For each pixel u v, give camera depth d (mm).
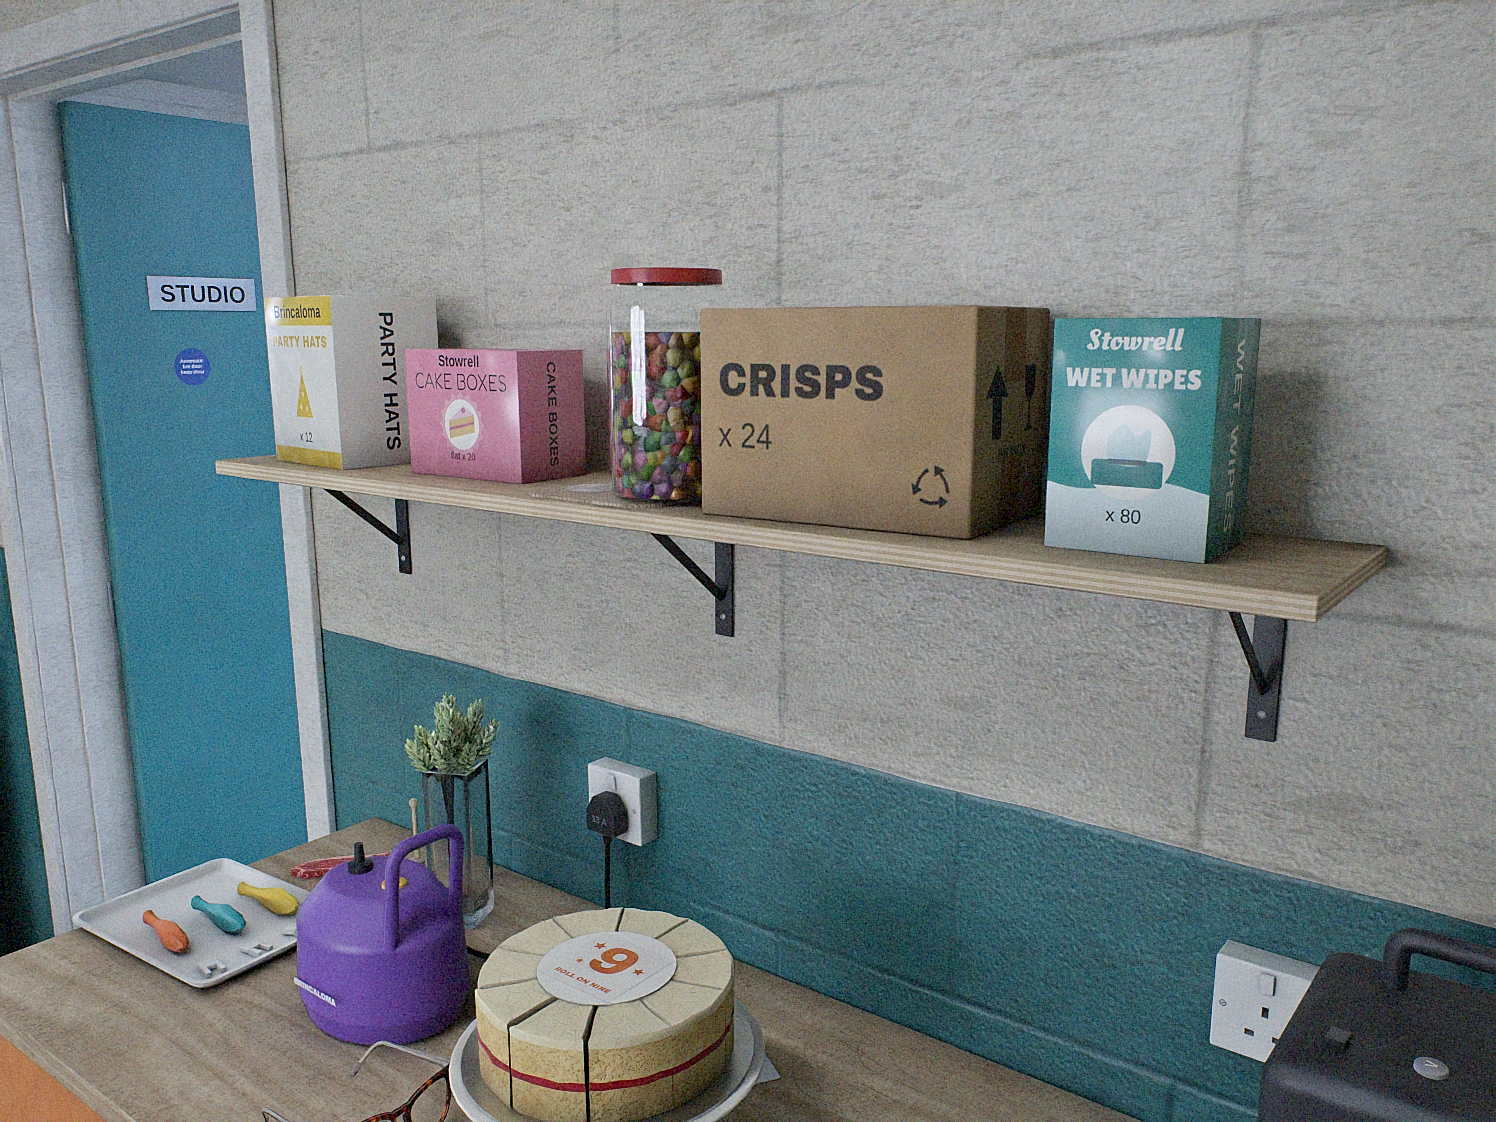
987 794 1167
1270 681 982
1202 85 944
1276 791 998
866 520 984
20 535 2433
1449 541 892
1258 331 887
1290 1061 713
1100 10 982
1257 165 929
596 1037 942
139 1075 1188
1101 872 1107
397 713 1744
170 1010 1300
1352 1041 727
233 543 2740
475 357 1289
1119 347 856
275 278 1727
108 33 1895
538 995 1004
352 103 1581
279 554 2835
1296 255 923
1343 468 927
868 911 1279
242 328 2695
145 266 2510
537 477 1298
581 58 1328
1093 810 1101
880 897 1266
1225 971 1017
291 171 1687
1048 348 1056
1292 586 773
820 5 1137
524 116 1396
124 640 2584
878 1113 1128
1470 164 846
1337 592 786
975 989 1212
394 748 1763
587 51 1321
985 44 1046
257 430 2753
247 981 1358
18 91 2281
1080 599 1076
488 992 1008
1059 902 1138
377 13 1522
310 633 1823
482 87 1430
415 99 1505
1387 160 876
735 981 1356
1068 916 1135
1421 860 939
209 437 2665
